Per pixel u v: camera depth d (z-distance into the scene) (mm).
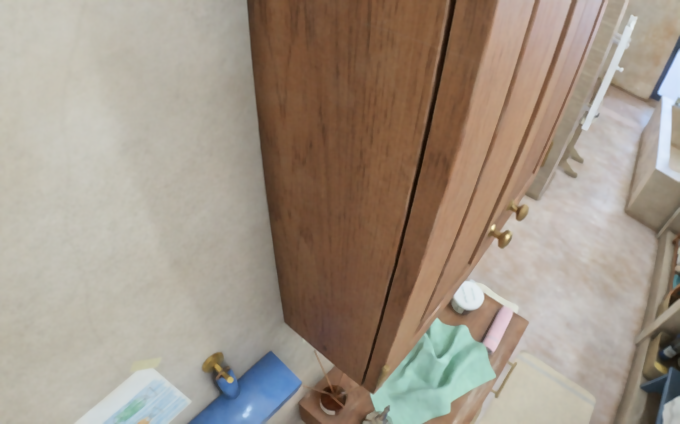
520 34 187
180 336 378
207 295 381
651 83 3812
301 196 331
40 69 163
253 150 329
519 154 417
